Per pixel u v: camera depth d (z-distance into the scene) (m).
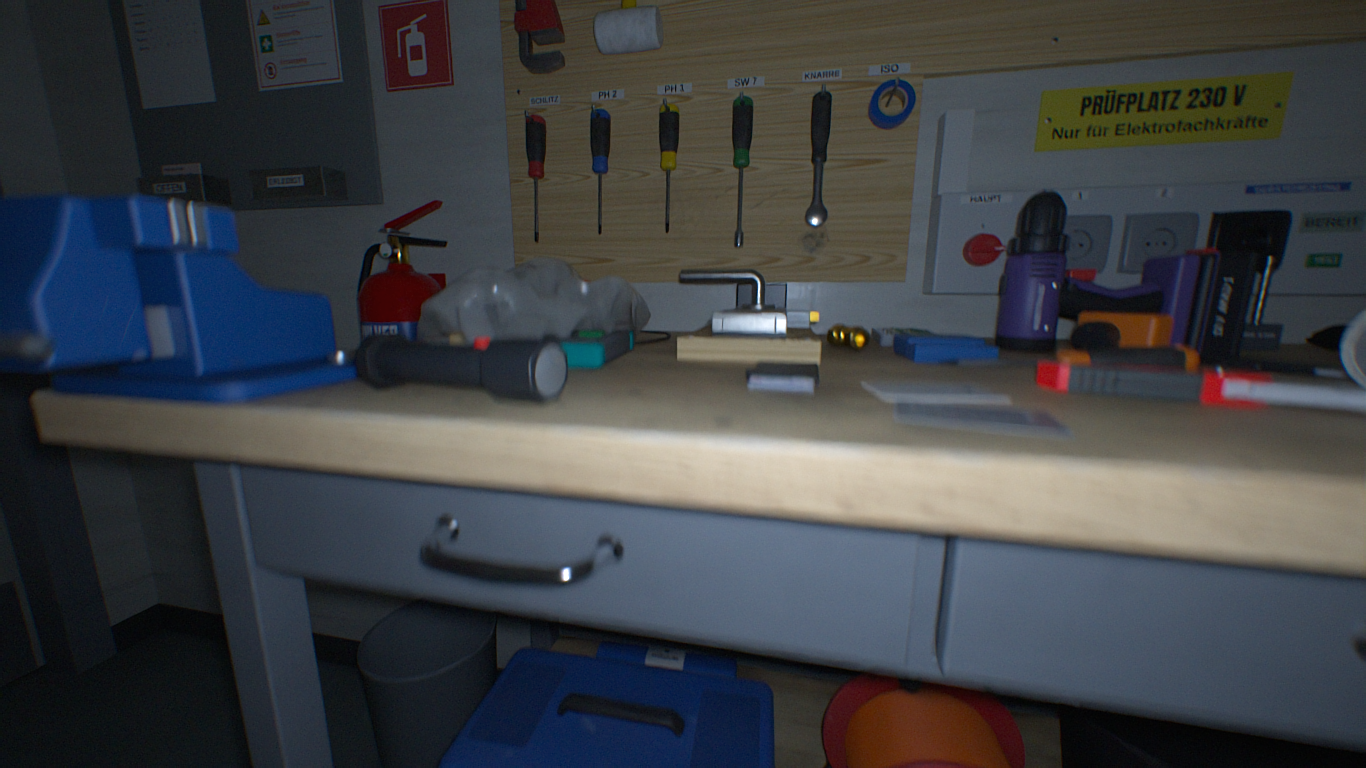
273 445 0.302
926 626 0.303
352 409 0.295
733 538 0.305
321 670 1.233
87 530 1.228
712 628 0.321
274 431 0.300
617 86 0.823
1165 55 0.663
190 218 0.289
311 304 0.397
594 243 0.882
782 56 0.760
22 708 1.119
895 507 0.224
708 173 0.816
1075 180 0.722
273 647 0.433
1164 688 0.265
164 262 0.311
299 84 0.961
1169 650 0.261
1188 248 0.647
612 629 1.052
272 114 0.988
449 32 0.886
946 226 0.716
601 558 0.308
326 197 0.961
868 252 0.784
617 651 0.884
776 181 0.795
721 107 0.793
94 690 1.170
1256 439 0.238
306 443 0.296
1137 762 0.505
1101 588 0.263
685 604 0.322
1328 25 0.617
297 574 0.416
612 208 0.863
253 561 0.413
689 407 0.302
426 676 0.843
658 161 0.830
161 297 0.317
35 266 0.256
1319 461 0.207
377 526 0.368
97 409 0.331
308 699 0.468
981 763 0.501
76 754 1.009
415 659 1.052
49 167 1.139
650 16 0.723
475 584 0.358
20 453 1.108
